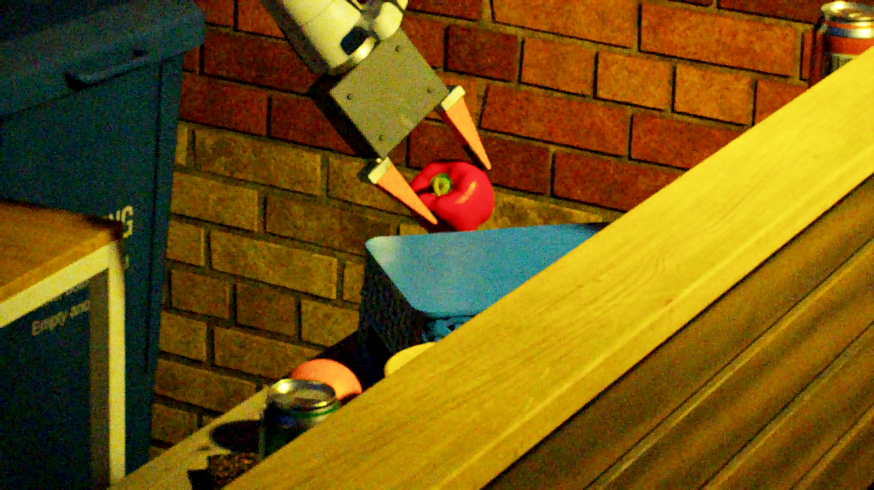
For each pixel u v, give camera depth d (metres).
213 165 3.697
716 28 3.276
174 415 3.848
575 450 1.512
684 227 1.686
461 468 1.323
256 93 3.628
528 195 3.474
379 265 2.310
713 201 1.739
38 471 3.437
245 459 2.135
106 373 2.669
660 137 3.355
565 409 1.434
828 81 2.030
